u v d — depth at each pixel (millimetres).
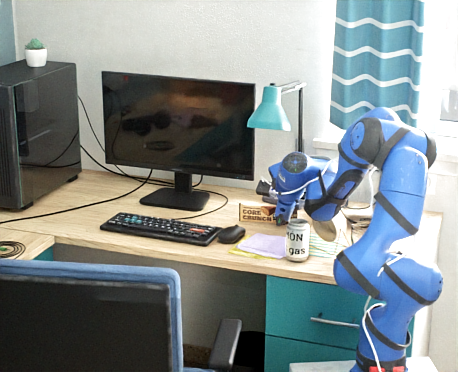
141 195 2935
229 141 2762
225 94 2715
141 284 1777
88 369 1875
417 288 1901
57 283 1792
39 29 3087
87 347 1851
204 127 2775
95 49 3041
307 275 2359
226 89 2709
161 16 2923
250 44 2853
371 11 2638
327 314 2382
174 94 2771
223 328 2192
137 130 2856
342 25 2627
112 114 2867
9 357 1885
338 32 2660
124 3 2951
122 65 3027
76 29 3040
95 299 1798
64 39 3068
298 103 2864
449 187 2791
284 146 2928
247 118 2717
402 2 2574
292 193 2453
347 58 2630
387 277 1925
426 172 1970
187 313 3267
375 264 1942
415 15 2568
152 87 2788
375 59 2650
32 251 2472
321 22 2755
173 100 2779
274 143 2937
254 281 3063
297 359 2458
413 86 2608
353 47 2624
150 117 2825
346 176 2235
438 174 2777
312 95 2840
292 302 2405
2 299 1824
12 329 1853
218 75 2924
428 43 2557
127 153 2896
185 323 3284
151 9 2926
